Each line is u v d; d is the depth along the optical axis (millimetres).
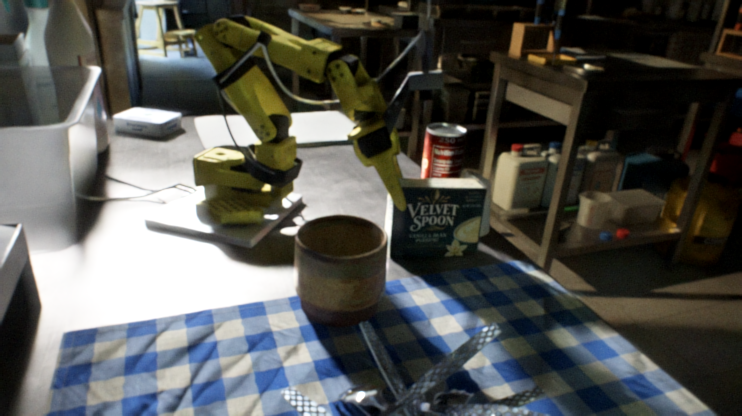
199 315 502
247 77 608
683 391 450
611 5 5987
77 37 791
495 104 2299
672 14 4345
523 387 441
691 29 3827
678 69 2103
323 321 496
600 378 458
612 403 432
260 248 626
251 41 568
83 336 466
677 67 2150
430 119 3402
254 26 610
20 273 443
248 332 485
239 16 597
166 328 483
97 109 854
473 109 3583
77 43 792
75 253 591
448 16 3178
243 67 607
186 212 676
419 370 453
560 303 559
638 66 2110
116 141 934
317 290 477
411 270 602
